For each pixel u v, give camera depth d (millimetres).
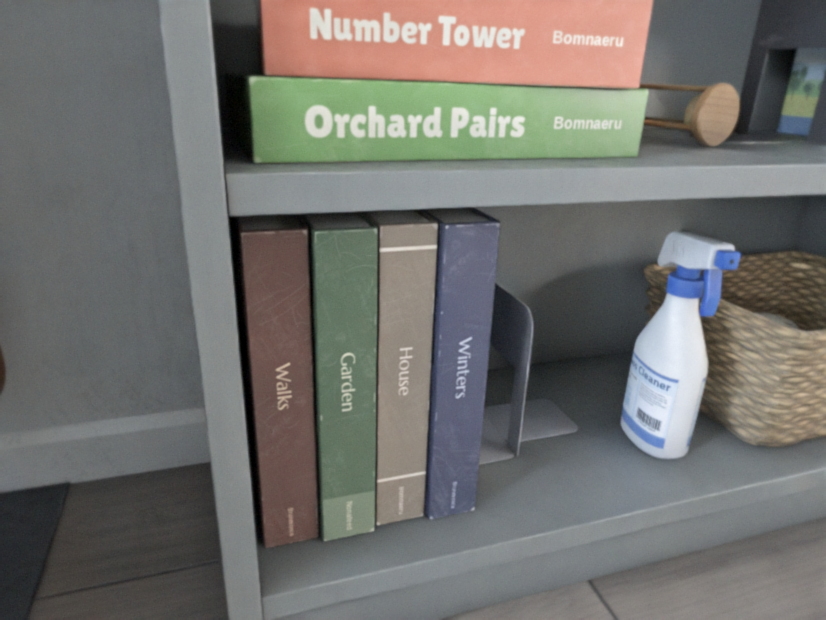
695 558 611
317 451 475
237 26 561
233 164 358
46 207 587
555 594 562
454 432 500
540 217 743
